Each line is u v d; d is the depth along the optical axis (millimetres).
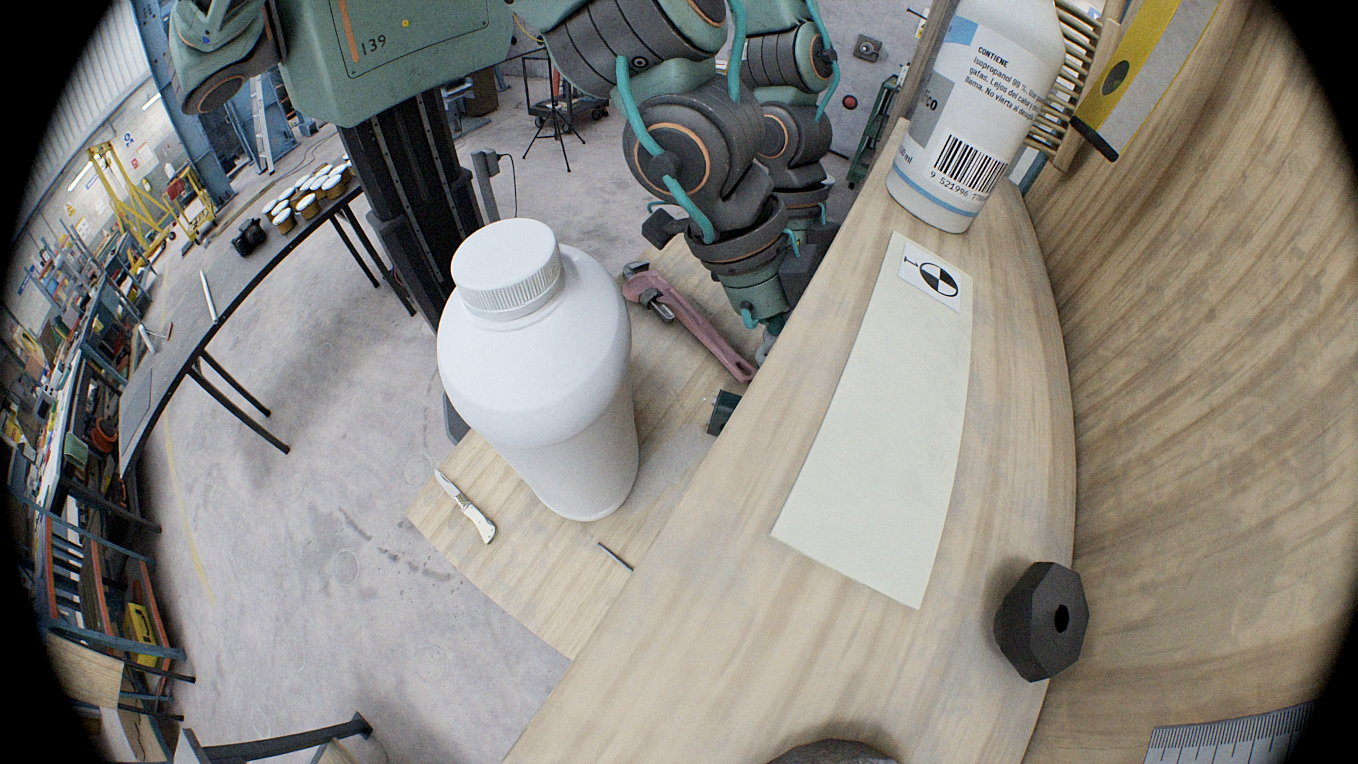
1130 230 136
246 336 1368
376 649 853
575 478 270
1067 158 210
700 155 170
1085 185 197
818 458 127
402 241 594
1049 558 115
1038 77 113
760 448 130
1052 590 84
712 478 124
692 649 96
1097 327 161
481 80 2499
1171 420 85
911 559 111
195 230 1673
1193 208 75
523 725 838
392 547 1049
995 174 178
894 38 1818
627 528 404
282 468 1080
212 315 589
